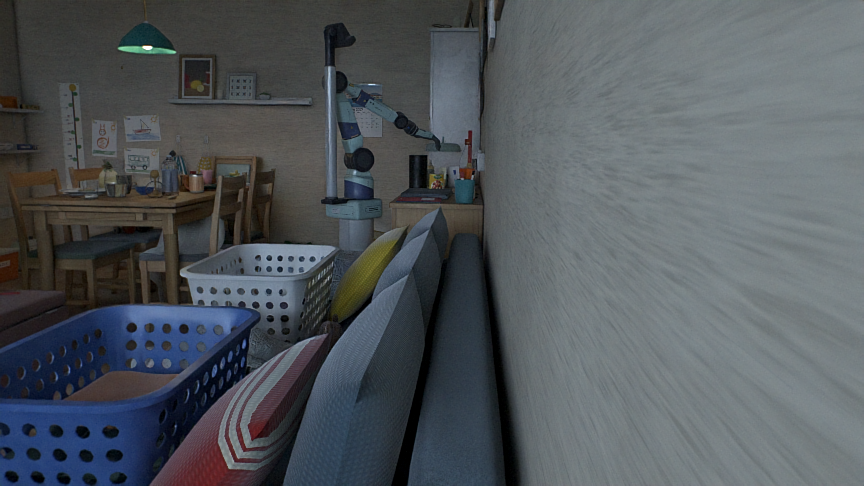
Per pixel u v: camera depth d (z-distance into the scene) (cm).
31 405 92.7
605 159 33.4
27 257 347.0
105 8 523.6
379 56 515.0
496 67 183.6
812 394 13.2
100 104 536.1
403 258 149.1
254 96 521.2
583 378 38.2
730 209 17.4
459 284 161.7
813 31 13.5
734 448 16.9
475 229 286.0
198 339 146.2
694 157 20.3
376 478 76.3
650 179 25.1
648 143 25.5
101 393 123.1
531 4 78.2
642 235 26.0
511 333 98.8
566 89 47.7
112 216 327.8
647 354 25.0
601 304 33.6
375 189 531.8
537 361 62.6
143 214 327.5
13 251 480.2
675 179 22.1
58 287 461.0
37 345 123.5
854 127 12.0
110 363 144.5
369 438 73.2
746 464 16.1
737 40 17.3
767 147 15.4
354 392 69.3
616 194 30.8
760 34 15.9
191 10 519.3
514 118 103.2
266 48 519.9
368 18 511.0
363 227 308.7
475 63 420.1
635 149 27.4
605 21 34.3
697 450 19.5
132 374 132.0
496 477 71.2
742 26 17.0
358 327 95.4
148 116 534.8
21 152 510.5
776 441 14.6
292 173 534.3
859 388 11.6
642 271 25.9
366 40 513.7
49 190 550.5
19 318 256.9
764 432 15.2
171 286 334.3
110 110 536.3
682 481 20.8
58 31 529.0
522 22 91.6
